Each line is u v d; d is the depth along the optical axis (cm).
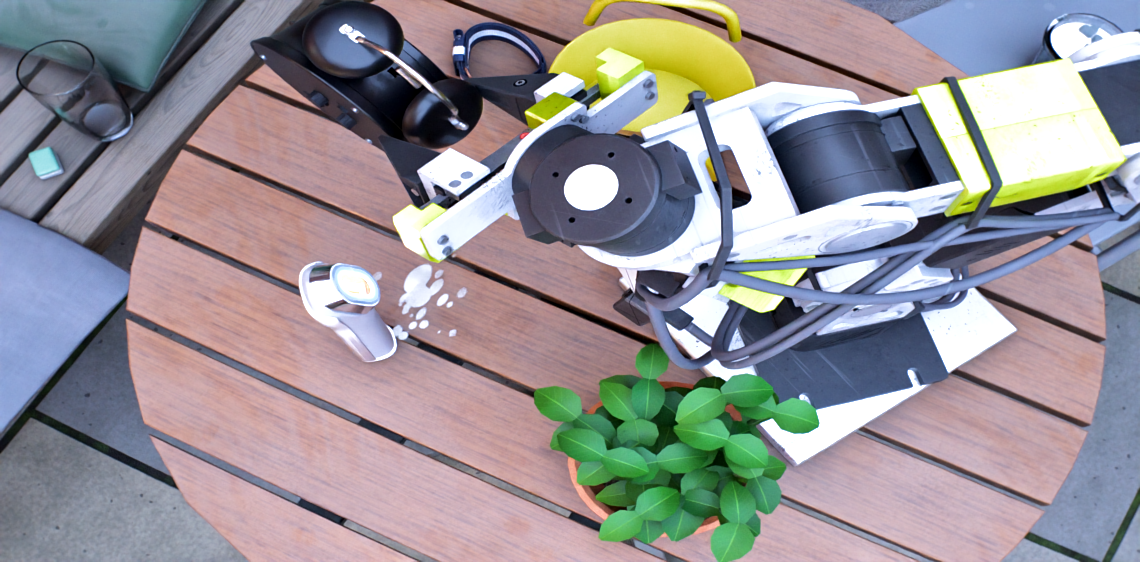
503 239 88.0
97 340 158.2
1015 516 80.5
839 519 80.6
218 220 88.3
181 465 81.3
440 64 93.7
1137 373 158.1
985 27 126.3
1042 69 52.4
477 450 82.0
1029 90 52.0
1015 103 51.8
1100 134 51.1
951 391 83.9
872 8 178.5
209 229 88.1
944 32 126.0
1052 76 52.2
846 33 95.3
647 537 65.7
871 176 49.9
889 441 83.6
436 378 83.9
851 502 80.9
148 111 123.7
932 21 126.5
